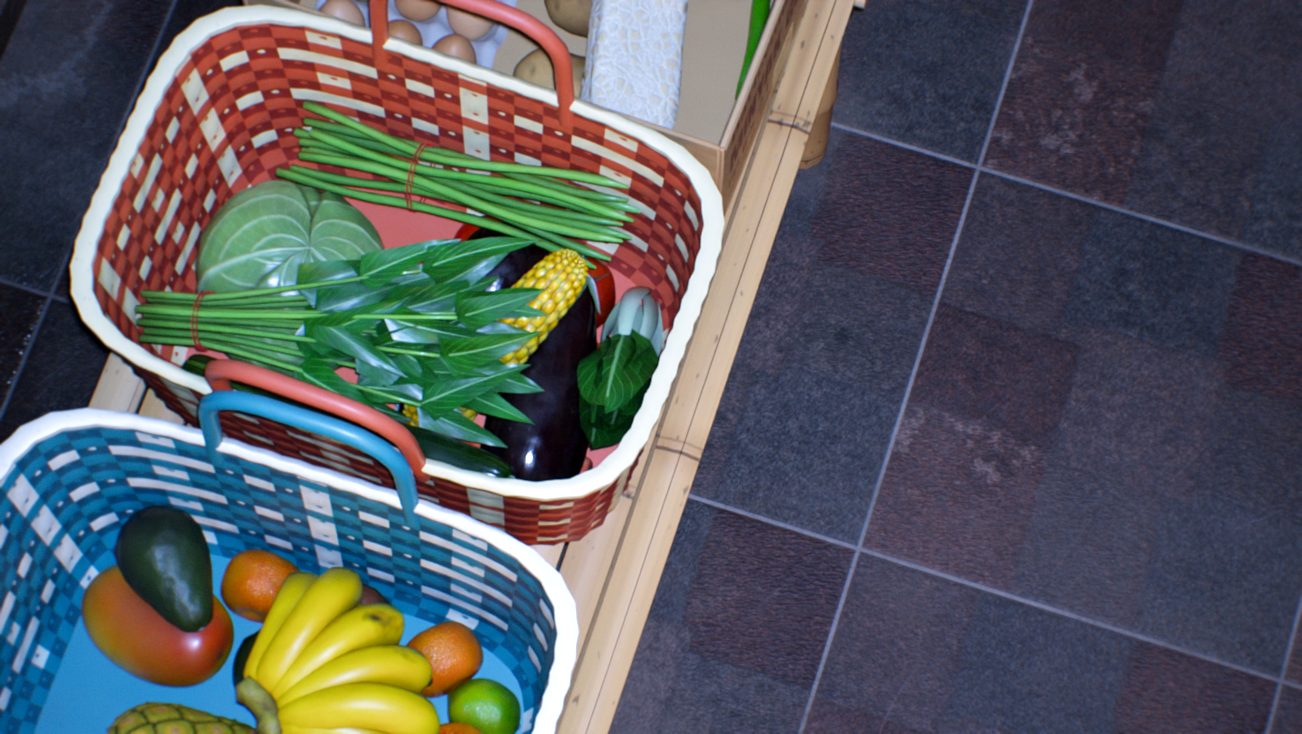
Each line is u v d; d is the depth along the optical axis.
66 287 2.837
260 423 2.183
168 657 2.223
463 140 2.326
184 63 2.236
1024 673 2.709
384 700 2.138
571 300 2.244
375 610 2.191
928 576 2.739
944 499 2.764
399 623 2.201
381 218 2.422
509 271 2.282
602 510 2.239
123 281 2.252
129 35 2.925
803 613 2.728
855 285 2.835
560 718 2.358
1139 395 2.798
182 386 2.169
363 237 2.307
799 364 2.809
